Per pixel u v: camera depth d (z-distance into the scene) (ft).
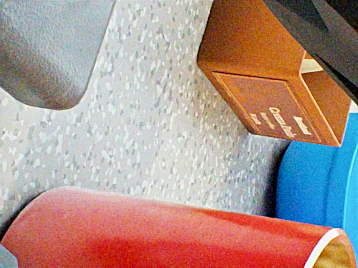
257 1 1.320
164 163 1.278
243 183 1.553
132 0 1.138
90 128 1.091
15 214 0.978
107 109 1.120
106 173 1.139
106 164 1.136
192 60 1.313
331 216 1.582
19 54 0.787
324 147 1.608
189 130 1.336
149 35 1.190
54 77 0.835
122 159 1.170
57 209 0.961
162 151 1.268
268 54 1.284
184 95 1.305
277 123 1.453
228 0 1.337
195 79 1.331
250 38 1.302
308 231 0.891
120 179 1.173
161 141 1.261
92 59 0.882
